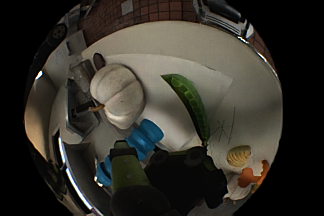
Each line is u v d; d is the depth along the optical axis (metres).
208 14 0.157
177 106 0.099
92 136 0.784
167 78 0.063
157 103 0.125
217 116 0.064
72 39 1.262
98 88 0.081
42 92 0.730
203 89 0.059
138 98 0.102
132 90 0.093
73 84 1.778
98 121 0.870
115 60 0.118
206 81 0.053
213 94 0.055
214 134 0.081
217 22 0.170
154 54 0.067
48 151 0.432
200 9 0.140
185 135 0.133
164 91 0.096
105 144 0.735
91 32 1.393
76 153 0.528
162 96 0.106
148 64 0.082
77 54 2.060
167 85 0.086
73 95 1.270
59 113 1.055
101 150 0.693
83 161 0.543
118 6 0.440
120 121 0.106
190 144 0.143
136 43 0.068
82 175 0.360
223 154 0.086
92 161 0.606
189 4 0.208
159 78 0.087
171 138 0.189
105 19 0.778
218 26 0.056
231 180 0.065
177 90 0.067
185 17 0.385
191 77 0.060
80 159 0.520
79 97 1.267
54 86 1.693
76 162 0.424
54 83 1.632
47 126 0.751
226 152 0.079
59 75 1.741
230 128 0.058
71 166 0.319
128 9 0.499
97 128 0.848
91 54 0.185
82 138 0.747
